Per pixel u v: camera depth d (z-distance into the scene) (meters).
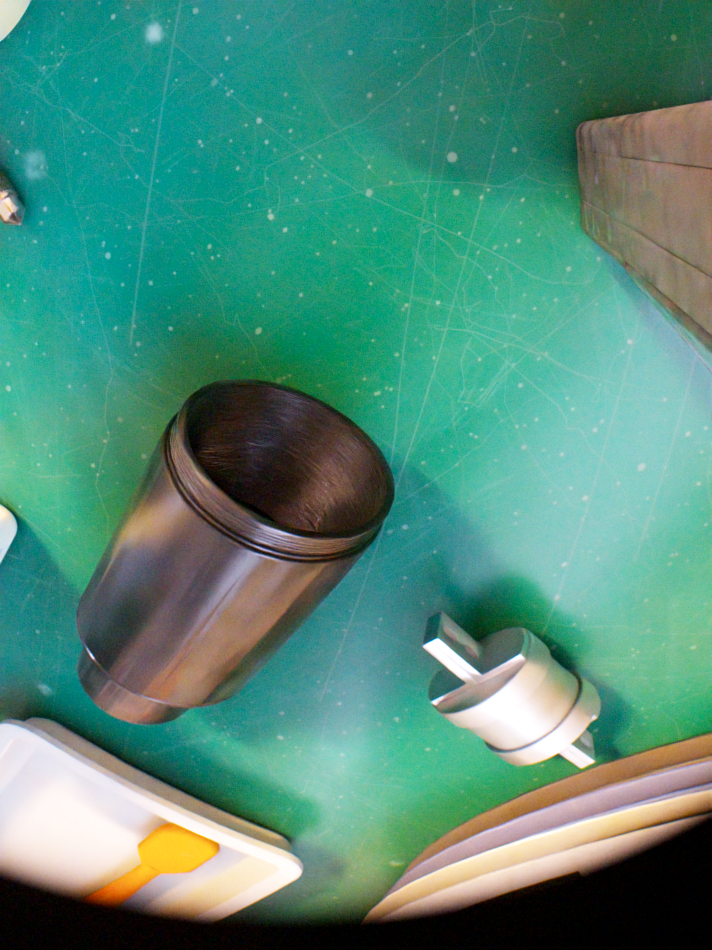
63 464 0.176
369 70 0.167
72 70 0.183
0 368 0.182
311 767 0.151
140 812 0.157
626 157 0.101
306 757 0.152
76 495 0.174
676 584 0.138
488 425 0.154
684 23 0.153
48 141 0.183
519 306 0.156
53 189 0.182
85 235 0.179
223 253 0.171
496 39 0.162
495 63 0.161
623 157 0.103
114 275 0.177
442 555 0.153
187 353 0.171
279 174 0.170
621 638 0.139
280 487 0.151
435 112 0.163
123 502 0.171
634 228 0.096
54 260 0.180
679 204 0.071
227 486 0.154
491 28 0.162
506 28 0.162
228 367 0.168
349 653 0.154
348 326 0.163
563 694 0.122
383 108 0.166
